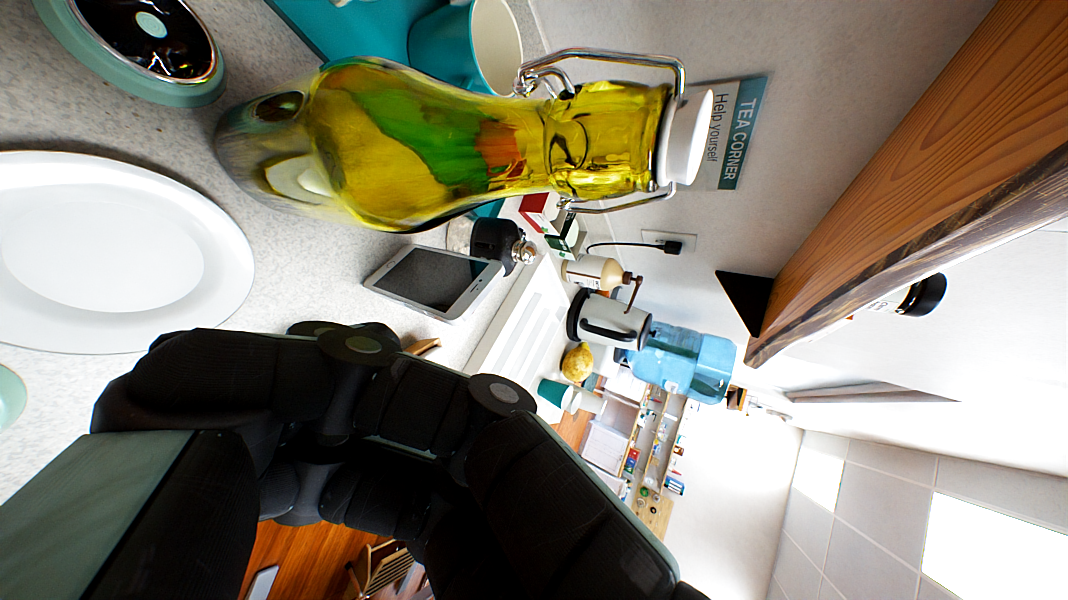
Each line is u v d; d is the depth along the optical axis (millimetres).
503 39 300
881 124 315
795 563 3474
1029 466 1485
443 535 73
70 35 147
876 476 2629
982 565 1651
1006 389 787
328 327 103
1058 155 144
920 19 237
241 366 55
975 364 722
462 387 77
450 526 73
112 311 183
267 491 67
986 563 1636
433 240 381
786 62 295
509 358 609
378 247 321
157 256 193
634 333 735
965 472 1893
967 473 1879
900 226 251
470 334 492
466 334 483
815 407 2150
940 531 1932
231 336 58
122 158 176
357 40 255
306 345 66
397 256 335
